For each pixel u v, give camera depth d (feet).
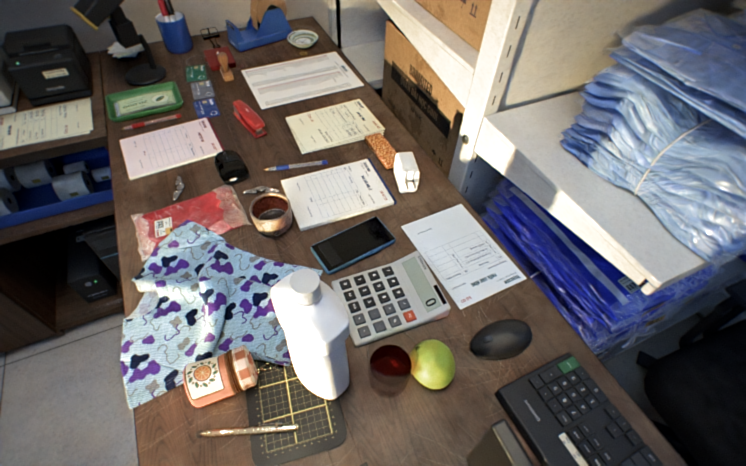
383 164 2.990
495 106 2.703
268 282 2.333
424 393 1.972
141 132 3.179
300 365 1.713
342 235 2.535
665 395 3.098
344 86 3.674
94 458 3.919
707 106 1.734
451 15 2.925
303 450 1.791
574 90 2.997
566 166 2.412
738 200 1.765
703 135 1.887
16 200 3.781
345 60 3.975
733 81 1.700
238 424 1.860
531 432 1.805
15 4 3.554
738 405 3.000
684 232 2.011
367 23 4.919
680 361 3.196
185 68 3.797
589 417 1.878
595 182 2.331
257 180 2.876
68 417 4.144
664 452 1.836
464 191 3.306
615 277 2.503
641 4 2.629
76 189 3.672
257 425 1.850
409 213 2.717
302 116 3.355
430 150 3.838
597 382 2.030
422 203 2.779
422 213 2.720
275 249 2.496
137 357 2.033
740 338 3.333
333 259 2.411
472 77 2.696
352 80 3.742
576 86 2.972
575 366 2.021
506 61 2.446
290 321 1.403
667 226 2.093
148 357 2.034
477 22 2.701
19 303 4.028
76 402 4.238
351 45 5.042
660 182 2.068
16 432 4.043
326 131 3.237
